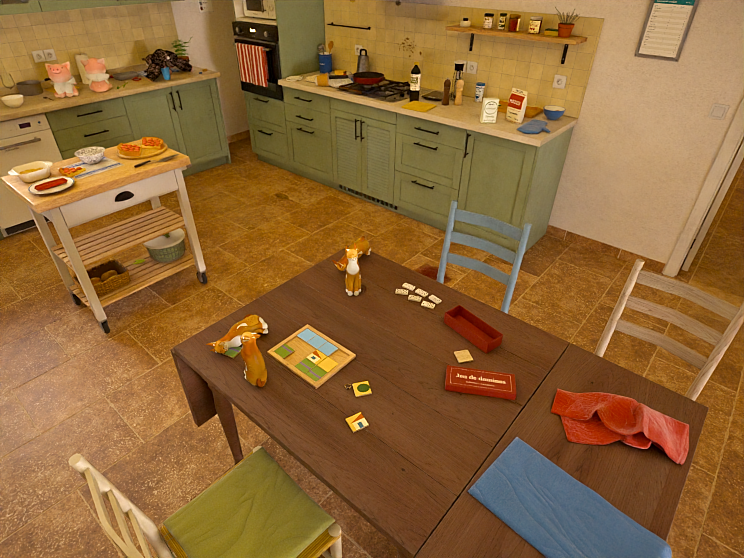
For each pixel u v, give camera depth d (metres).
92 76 3.591
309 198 4.151
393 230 3.679
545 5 2.933
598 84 2.939
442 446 1.220
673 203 2.961
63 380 2.384
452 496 1.107
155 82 3.936
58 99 3.492
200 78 4.146
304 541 1.272
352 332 1.585
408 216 3.855
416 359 1.481
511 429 1.264
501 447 1.218
